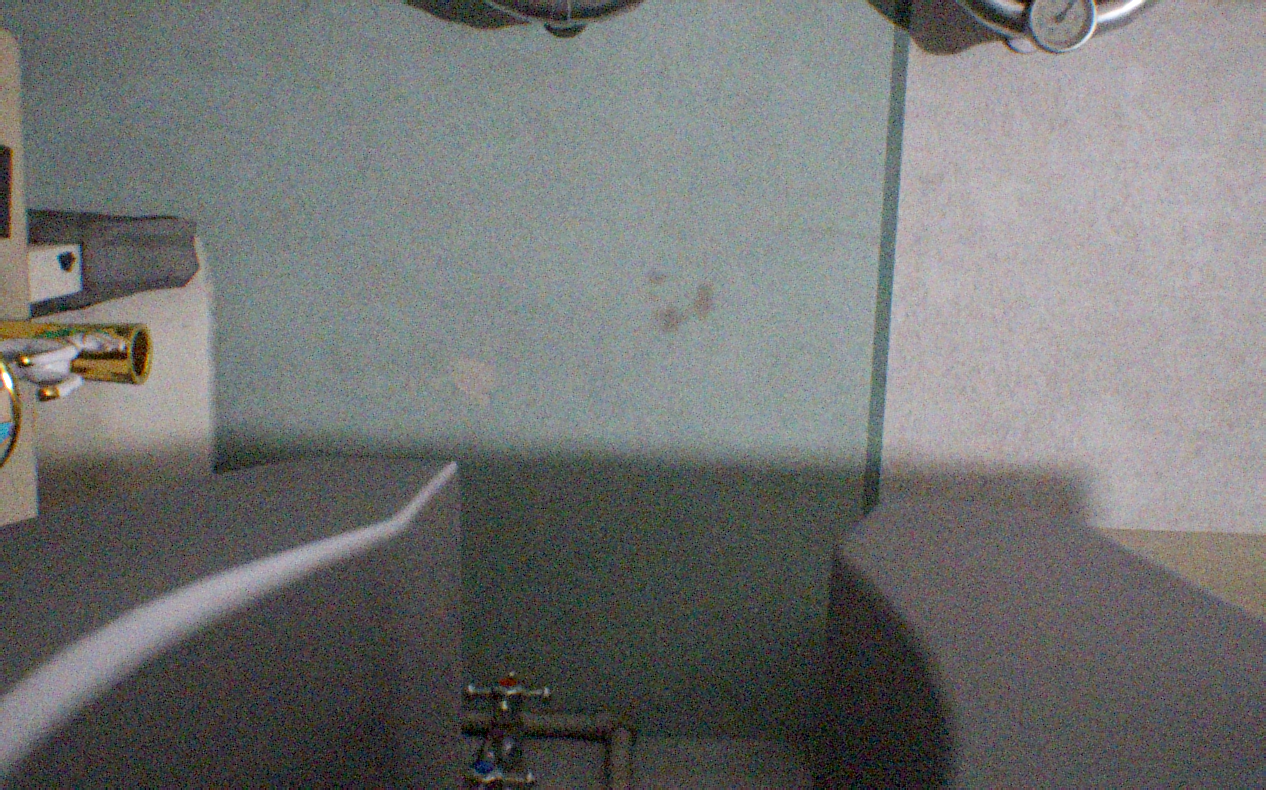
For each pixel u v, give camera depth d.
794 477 1.242
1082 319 1.214
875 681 0.069
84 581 0.065
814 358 1.223
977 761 0.050
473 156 1.198
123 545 0.071
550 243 1.209
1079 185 1.195
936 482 1.241
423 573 0.091
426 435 1.240
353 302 1.221
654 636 1.269
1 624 0.059
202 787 0.067
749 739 1.281
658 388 1.230
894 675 0.065
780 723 1.281
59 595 0.062
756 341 1.221
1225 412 1.226
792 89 1.184
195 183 1.205
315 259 1.215
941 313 1.215
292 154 1.200
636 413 1.234
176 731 0.065
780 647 1.269
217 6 1.180
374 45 1.183
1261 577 0.585
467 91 1.189
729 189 1.199
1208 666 0.062
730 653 1.270
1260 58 1.174
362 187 1.204
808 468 1.240
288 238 1.212
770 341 1.221
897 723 0.065
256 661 0.070
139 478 1.181
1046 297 1.212
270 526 0.078
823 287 1.212
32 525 0.076
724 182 1.198
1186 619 0.071
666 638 1.269
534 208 1.205
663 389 1.230
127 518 0.078
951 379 1.225
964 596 0.070
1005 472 1.239
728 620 1.265
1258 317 1.212
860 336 1.219
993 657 0.060
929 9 1.172
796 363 1.224
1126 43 1.174
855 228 1.203
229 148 1.200
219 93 1.192
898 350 1.221
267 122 1.196
